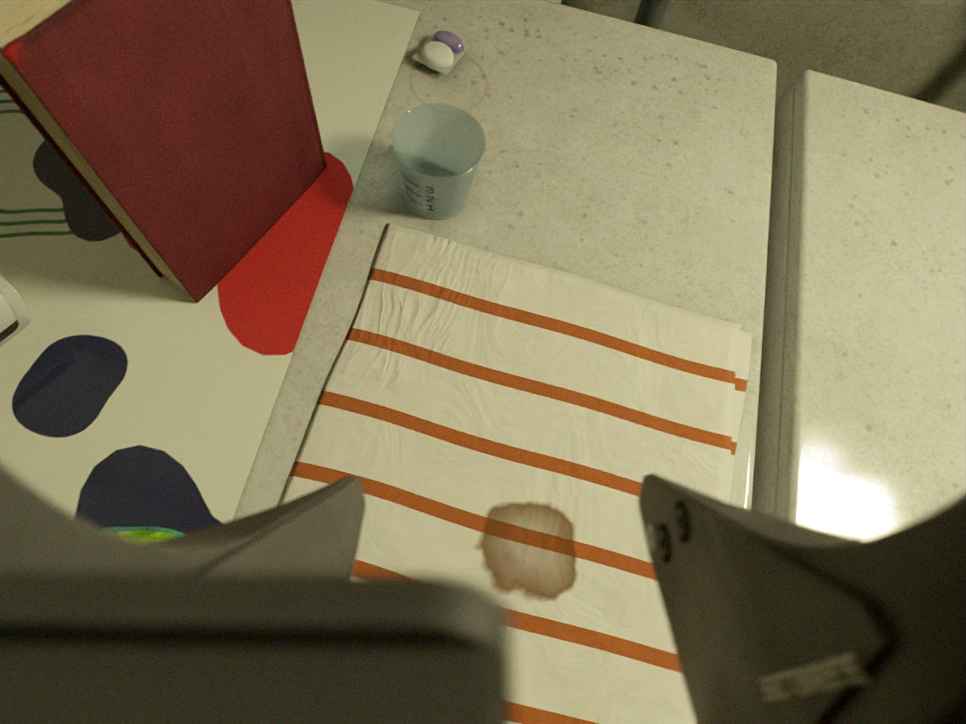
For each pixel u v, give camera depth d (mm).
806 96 570
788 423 457
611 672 377
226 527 99
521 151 512
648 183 514
